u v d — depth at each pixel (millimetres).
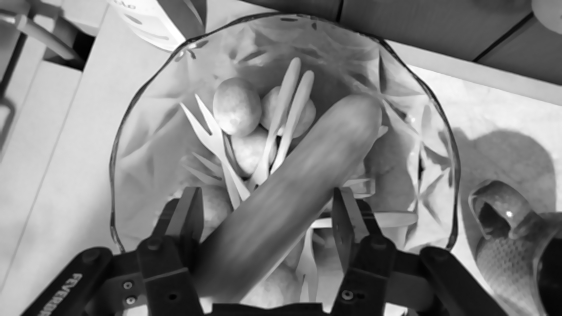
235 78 305
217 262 144
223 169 312
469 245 340
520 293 244
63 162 379
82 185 375
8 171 382
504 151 348
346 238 140
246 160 315
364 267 115
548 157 345
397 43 371
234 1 387
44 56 399
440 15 313
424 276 118
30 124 386
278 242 152
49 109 387
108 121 381
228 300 143
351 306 95
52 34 378
